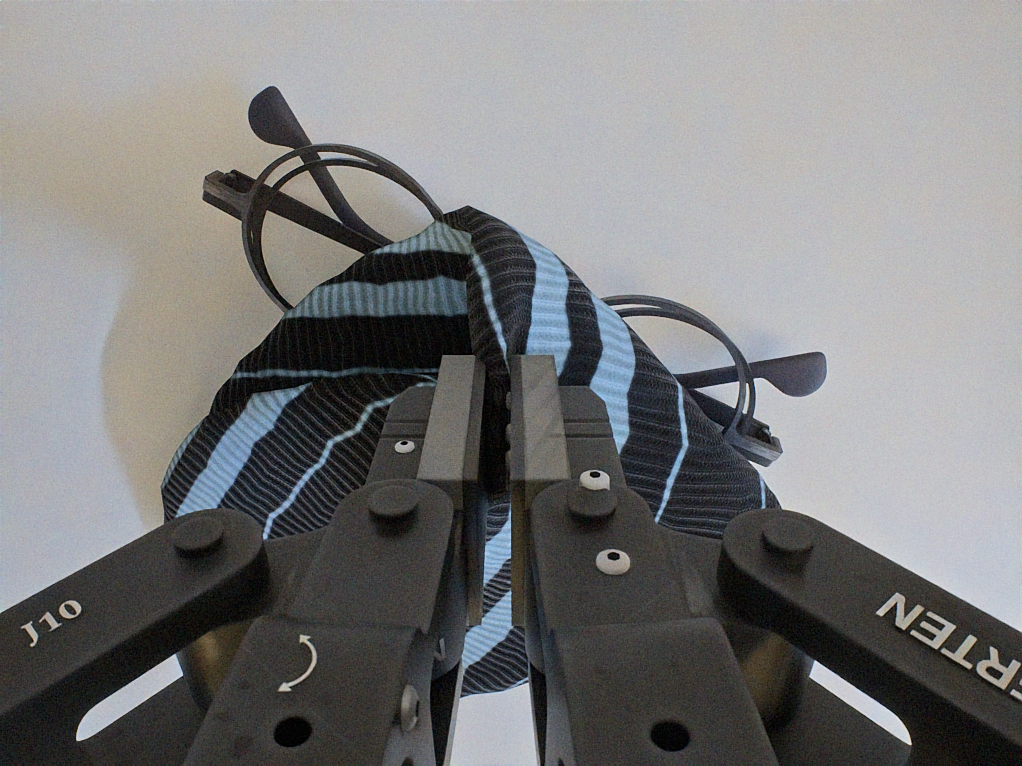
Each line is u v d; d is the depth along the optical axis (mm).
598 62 156
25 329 160
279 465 142
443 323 140
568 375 118
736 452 138
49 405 163
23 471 165
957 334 165
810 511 170
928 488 170
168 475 152
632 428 124
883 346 165
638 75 156
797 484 169
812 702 69
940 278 163
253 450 142
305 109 156
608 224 160
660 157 159
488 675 162
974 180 161
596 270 162
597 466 86
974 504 171
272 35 153
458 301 137
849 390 166
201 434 144
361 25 153
